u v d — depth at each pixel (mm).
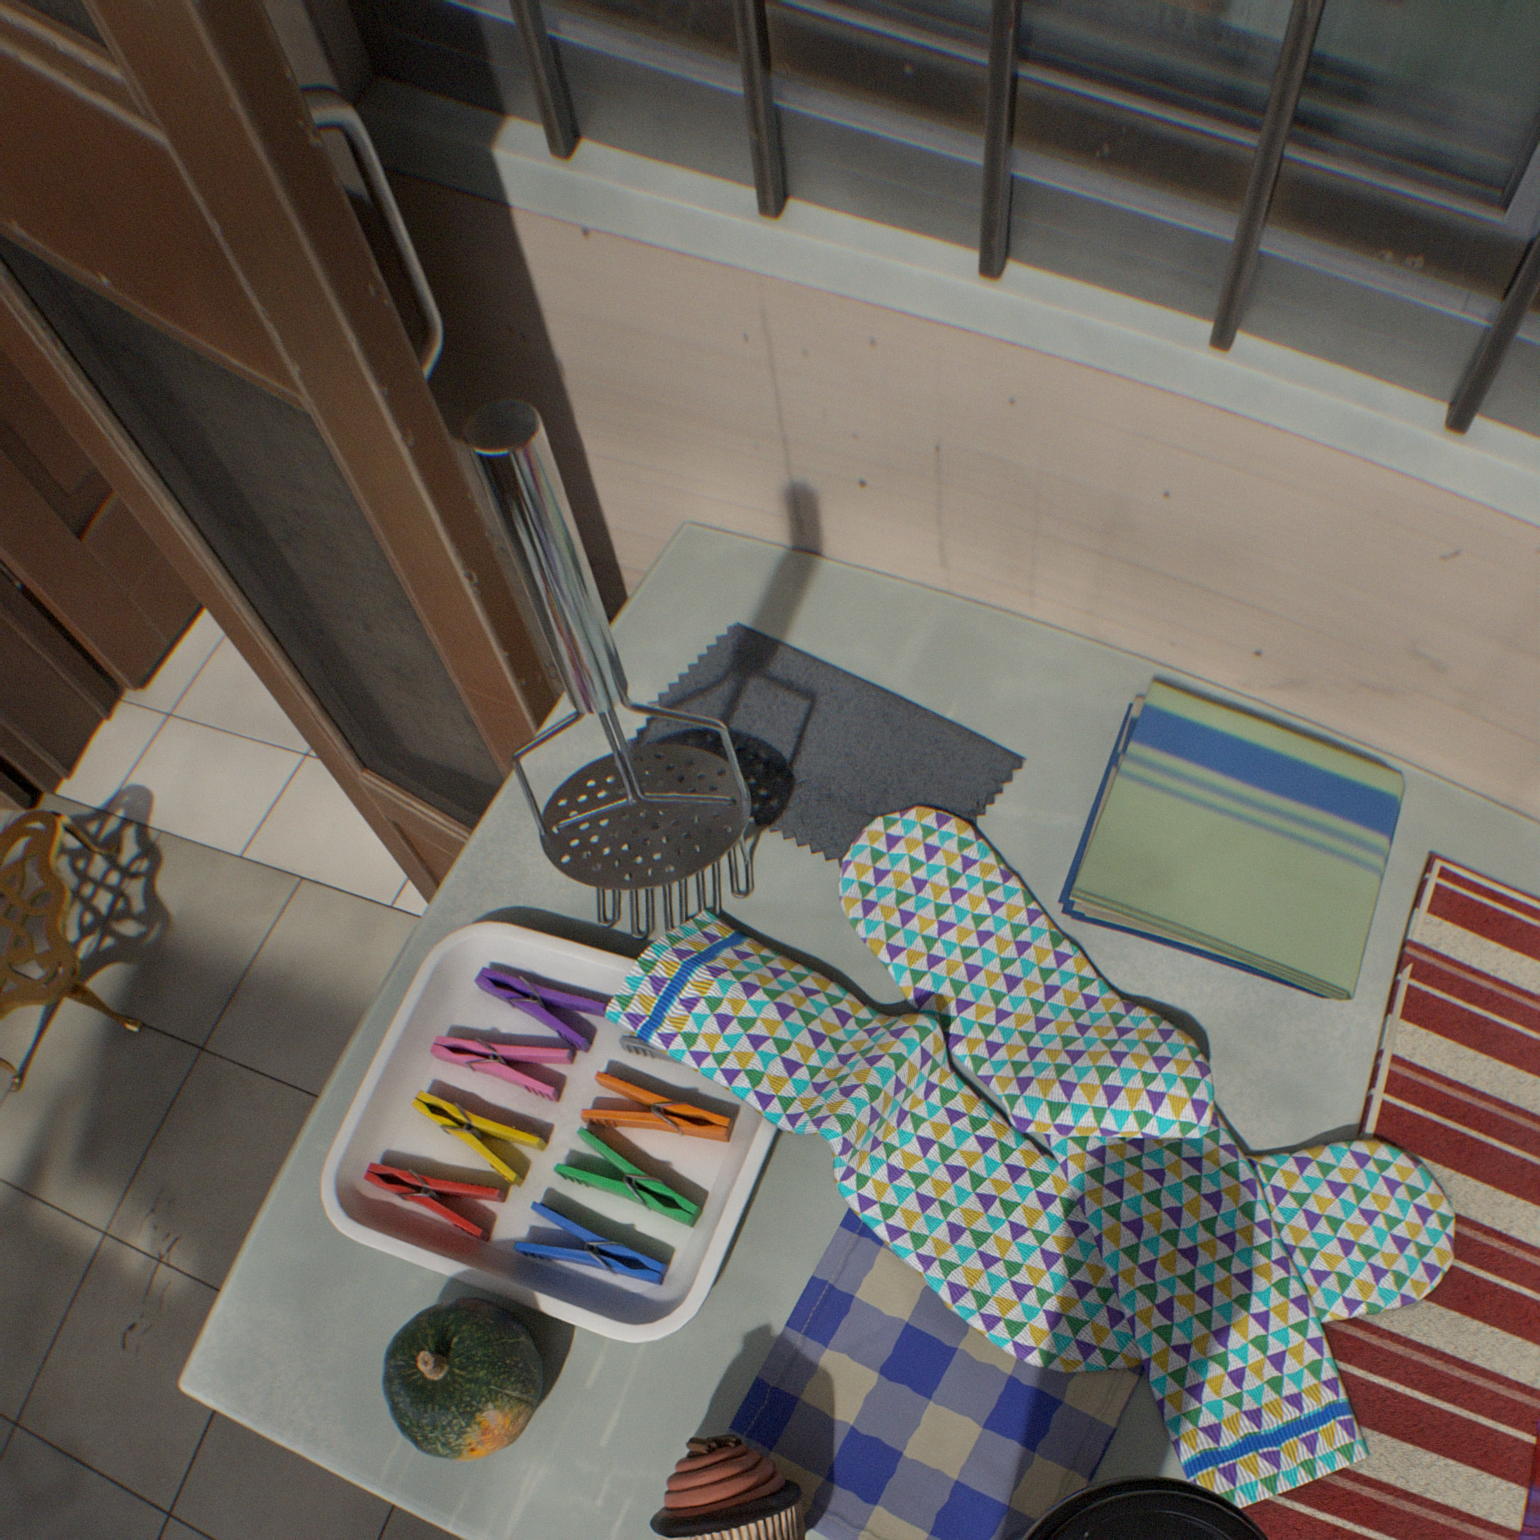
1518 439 376
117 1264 1327
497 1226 494
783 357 452
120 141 359
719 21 351
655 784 481
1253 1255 479
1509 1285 484
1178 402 406
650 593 561
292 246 351
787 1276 493
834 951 520
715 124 385
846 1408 482
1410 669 487
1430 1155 494
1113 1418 481
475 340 498
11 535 1219
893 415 463
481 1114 504
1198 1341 474
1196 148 333
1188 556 480
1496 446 376
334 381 408
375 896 1410
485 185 423
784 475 521
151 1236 1333
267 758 1456
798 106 373
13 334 542
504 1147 501
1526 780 517
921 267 393
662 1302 484
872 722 536
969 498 496
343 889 1414
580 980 510
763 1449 480
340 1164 485
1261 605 490
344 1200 485
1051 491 474
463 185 426
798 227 398
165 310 434
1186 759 500
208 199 356
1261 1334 473
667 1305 482
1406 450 386
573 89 393
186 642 1499
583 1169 498
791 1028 483
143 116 344
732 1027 483
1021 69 339
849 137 373
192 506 627
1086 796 534
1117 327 387
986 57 340
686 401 494
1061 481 466
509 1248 493
